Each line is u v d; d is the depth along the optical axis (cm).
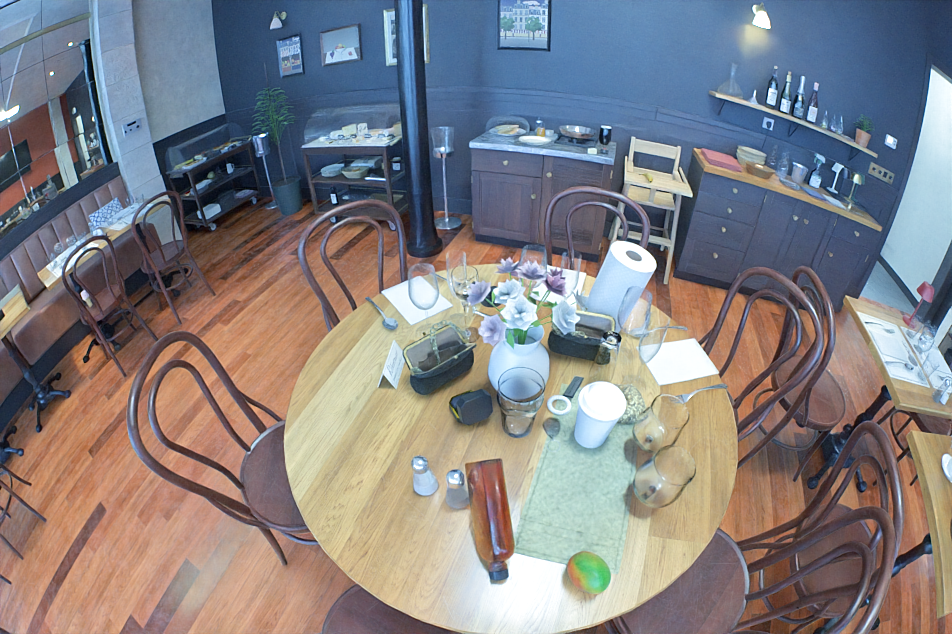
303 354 200.0
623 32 203.7
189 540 108.6
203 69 290.6
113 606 70.2
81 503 102.5
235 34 276.6
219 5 254.4
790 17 144.6
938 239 191.3
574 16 207.3
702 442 73.6
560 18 211.3
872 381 168.0
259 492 91.5
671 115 227.2
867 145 168.2
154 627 72.0
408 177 245.8
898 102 132.0
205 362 191.6
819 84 164.0
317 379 89.3
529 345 73.6
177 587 90.3
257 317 225.3
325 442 75.2
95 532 94.2
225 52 293.3
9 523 66.2
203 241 321.2
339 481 68.2
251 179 397.6
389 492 67.1
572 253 156.4
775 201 192.6
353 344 99.4
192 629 78.3
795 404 106.4
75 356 185.0
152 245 260.1
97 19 132.9
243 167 389.8
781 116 177.4
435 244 280.4
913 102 122.6
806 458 120.9
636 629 63.7
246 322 221.3
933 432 83.9
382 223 326.7
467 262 273.1
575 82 239.0
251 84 313.5
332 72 286.1
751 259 222.2
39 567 60.9
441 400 85.3
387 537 59.7
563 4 203.7
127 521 105.7
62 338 180.4
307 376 90.0
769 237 208.3
